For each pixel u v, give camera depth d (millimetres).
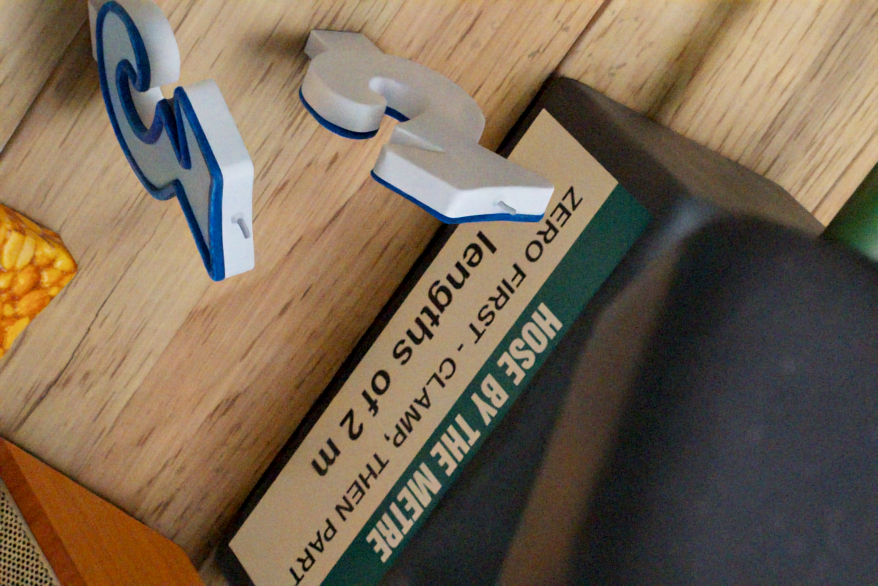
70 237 477
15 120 449
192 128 398
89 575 457
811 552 79
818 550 79
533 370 505
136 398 521
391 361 538
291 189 505
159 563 511
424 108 464
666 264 85
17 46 438
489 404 512
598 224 503
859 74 595
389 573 522
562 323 503
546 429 511
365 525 531
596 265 500
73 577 453
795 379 80
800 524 79
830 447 80
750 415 80
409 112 470
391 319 542
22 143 454
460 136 455
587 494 82
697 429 79
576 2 517
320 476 546
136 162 441
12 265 454
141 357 513
